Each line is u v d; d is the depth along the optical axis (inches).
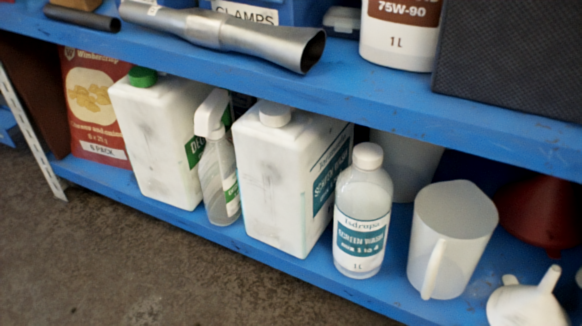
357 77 21.40
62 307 34.17
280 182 26.83
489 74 18.12
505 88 18.23
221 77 23.21
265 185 27.74
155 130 30.02
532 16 15.74
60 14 27.04
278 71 22.14
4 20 29.74
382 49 21.39
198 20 23.07
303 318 32.71
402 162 31.52
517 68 17.38
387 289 28.81
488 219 26.33
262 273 35.76
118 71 33.99
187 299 34.28
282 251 31.38
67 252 38.14
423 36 20.14
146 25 25.23
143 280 35.73
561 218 30.29
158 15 24.42
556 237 30.40
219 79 23.36
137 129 30.81
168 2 26.55
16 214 41.73
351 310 33.05
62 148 39.61
